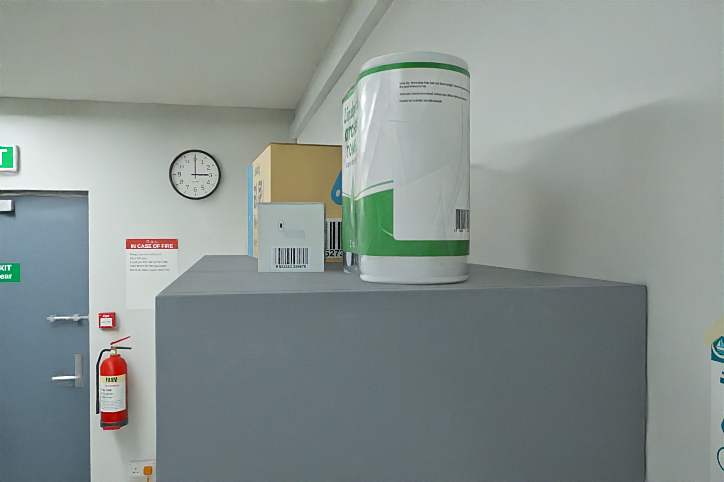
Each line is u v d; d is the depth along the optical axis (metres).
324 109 2.522
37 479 3.489
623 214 0.603
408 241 0.565
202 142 3.558
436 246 0.567
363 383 0.508
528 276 0.680
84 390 3.537
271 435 0.492
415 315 0.517
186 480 0.478
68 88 3.135
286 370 0.494
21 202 3.451
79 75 2.877
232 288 0.532
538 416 0.544
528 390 0.541
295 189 0.986
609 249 0.626
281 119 3.656
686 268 0.520
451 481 0.526
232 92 3.229
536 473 0.544
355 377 0.507
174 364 0.475
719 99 0.484
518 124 0.823
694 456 0.511
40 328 3.482
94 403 3.449
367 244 0.592
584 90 0.669
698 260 0.506
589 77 0.660
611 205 0.622
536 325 0.542
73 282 3.516
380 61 0.577
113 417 3.311
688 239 0.517
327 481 0.503
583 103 0.671
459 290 0.526
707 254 0.497
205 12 2.058
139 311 3.495
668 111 0.540
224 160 3.587
